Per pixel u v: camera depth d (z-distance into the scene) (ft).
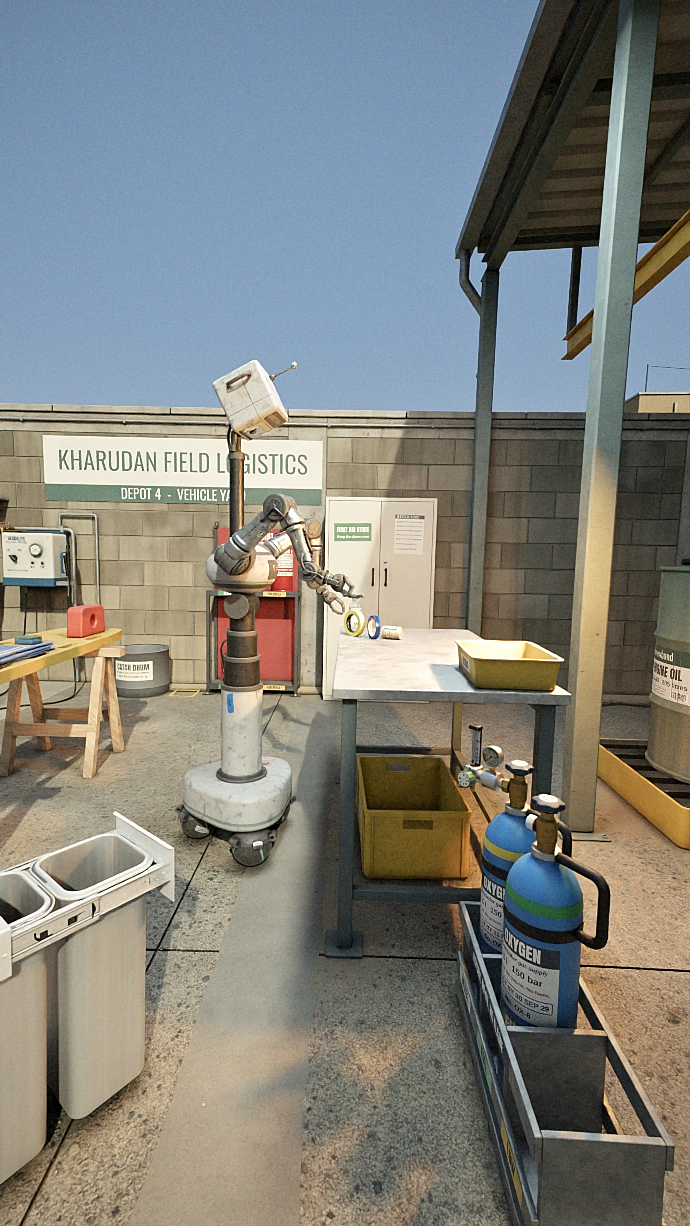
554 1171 2.691
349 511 12.889
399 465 14.050
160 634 14.649
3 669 6.522
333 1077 3.779
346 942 4.954
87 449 14.170
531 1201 2.795
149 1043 4.013
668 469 13.912
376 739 10.607
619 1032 4.196
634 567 14.186
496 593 14.354
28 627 14.712
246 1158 3.284
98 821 7.220
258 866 6.240
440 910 5.538
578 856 6.606
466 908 4.401
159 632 14.644
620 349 6.491
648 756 8.329
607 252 6.436
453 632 8.192
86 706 12.502
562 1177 2.693
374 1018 4.251
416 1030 4.156
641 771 7.933
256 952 4.912
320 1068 3.841
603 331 6.488
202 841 6.757
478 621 13.268
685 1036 4.186
